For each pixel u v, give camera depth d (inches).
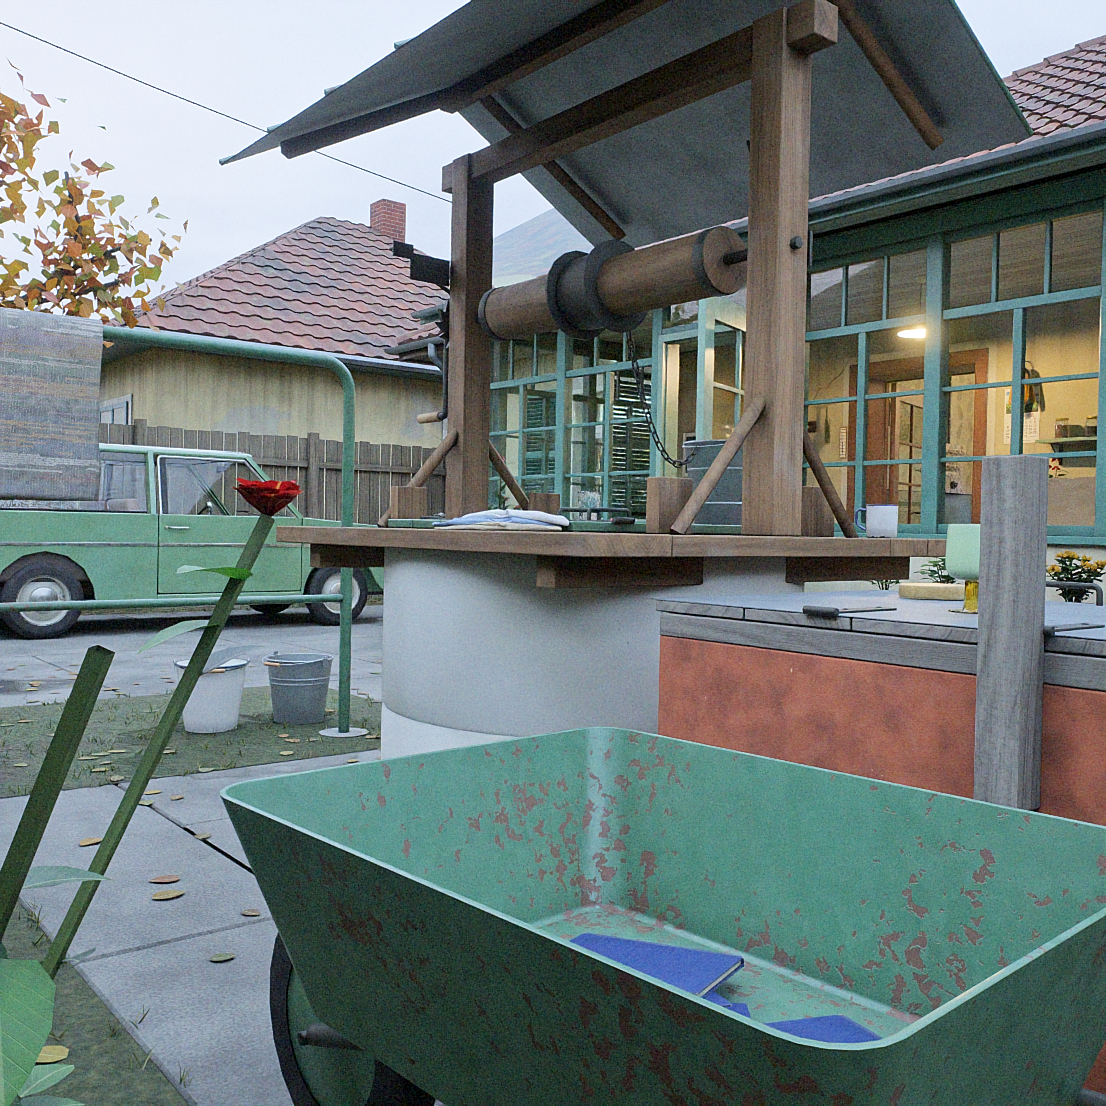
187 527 316.47
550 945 27.48
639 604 90.56
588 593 90.32
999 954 40.09
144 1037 68.79
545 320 115.49
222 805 125.57
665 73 101.78
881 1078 22.46
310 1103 55.91
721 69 96.23
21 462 138.01
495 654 92.27
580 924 50.93
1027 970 26.67
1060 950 28.07
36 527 292.08
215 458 327.16
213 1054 66.77
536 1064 29.89
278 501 25.30
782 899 47.01
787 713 66.34
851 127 112.79
